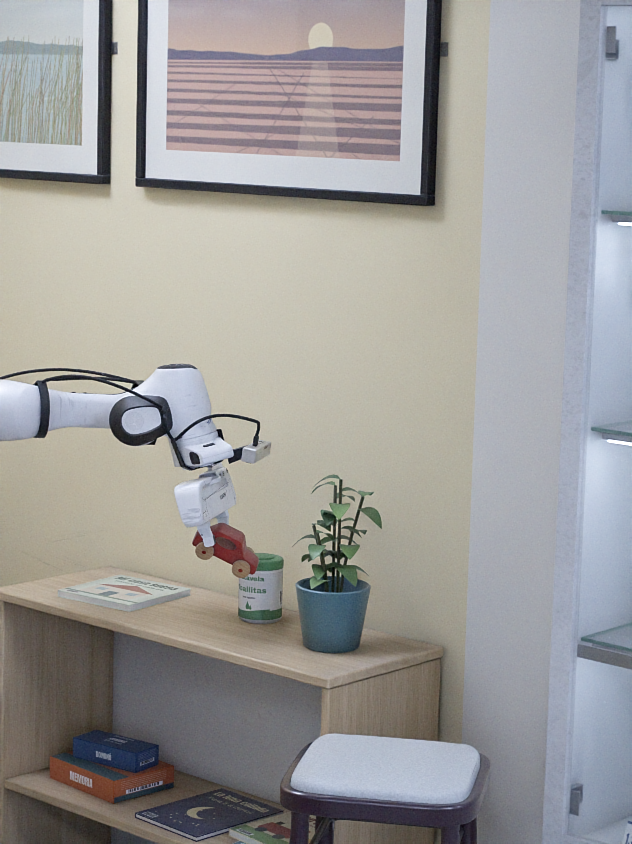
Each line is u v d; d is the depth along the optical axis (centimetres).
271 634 376.9
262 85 388.6
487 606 366.3
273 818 385.3
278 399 395.0
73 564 438.8
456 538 369.5
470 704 370.9
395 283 373.3
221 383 404.7
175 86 403.7
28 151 434.1
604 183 298.8
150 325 416.4
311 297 387.0
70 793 404.0
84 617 388.7
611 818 320.9
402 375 374.2
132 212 416.8
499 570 363.8
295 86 383.1
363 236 377.2
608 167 299.1
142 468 421.9
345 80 375.0
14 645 409.2
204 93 398.7
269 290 393.9
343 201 379.6
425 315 369.4
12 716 411.0
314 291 386.4
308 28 379.7
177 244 409.2
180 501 365.0
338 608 362.3
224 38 393.9
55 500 440.7
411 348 372.2
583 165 293.7
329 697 350.8
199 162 400.6
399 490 377.2
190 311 408.5
